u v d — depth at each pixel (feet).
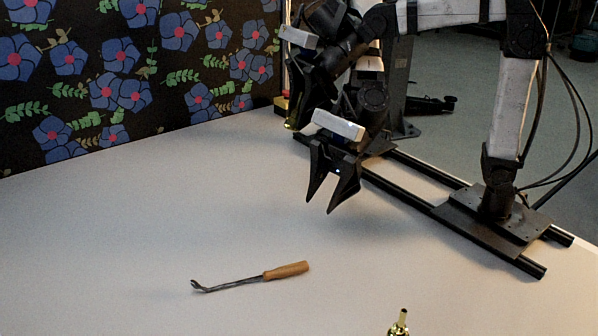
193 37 3.839
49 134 3.352
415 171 3.474
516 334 1.999
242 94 4.465
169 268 2.394
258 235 2.688
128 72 3.583
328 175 3.387
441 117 11.474
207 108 4.259
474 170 8.816
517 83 2.252
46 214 2.817
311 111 2.500
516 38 2.086
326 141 2.388
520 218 2.692
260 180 3.296
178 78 3.916
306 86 2.387
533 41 2.065
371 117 2.317
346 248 2.591
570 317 2.083
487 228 2.647
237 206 2.973
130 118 3.770
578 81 15.473
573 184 8.366
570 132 10.851
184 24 3.729
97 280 2.281
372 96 2.293
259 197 3.081
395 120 10.256
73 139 3.504
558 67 2.052
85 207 2.909
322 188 3.209
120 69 3.526
